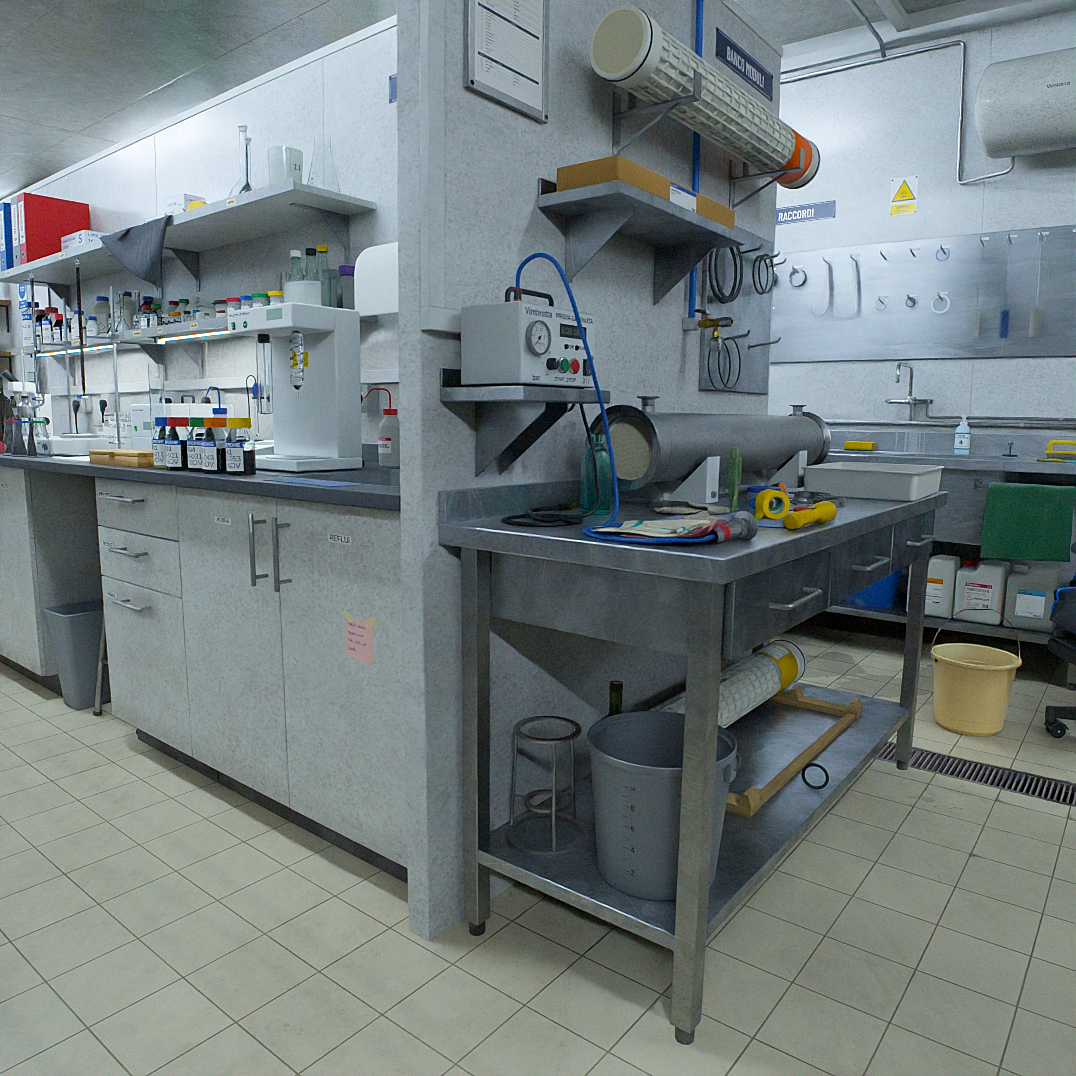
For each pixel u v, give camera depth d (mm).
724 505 1877
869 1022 1390
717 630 1240
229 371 3068
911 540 2098
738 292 2301
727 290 2329
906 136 3877
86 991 1440
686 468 1790
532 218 1645
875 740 2156
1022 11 3473
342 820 1821
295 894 1771
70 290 3869
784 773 1917
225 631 2043
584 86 1736
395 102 2376
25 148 5725
